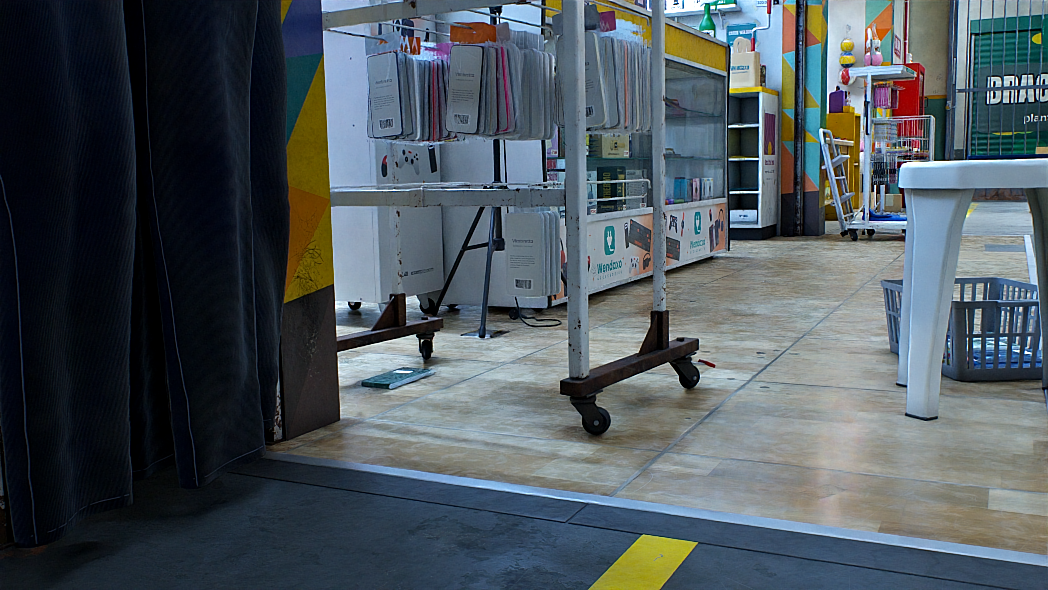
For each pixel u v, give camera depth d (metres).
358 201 1.883
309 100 1.708
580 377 1.644
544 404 1.909
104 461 1.156
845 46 9.524
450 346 2.570
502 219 3.097
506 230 2.123
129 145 1.132
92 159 1.097
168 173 1.246
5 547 1.217
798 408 1.834
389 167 2.230
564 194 1.629
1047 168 1.614
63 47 1.060
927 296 1.721
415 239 3.044
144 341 1.329
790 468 1.472
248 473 1.499
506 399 1.958
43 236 1.050
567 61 1.589
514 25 3.000
